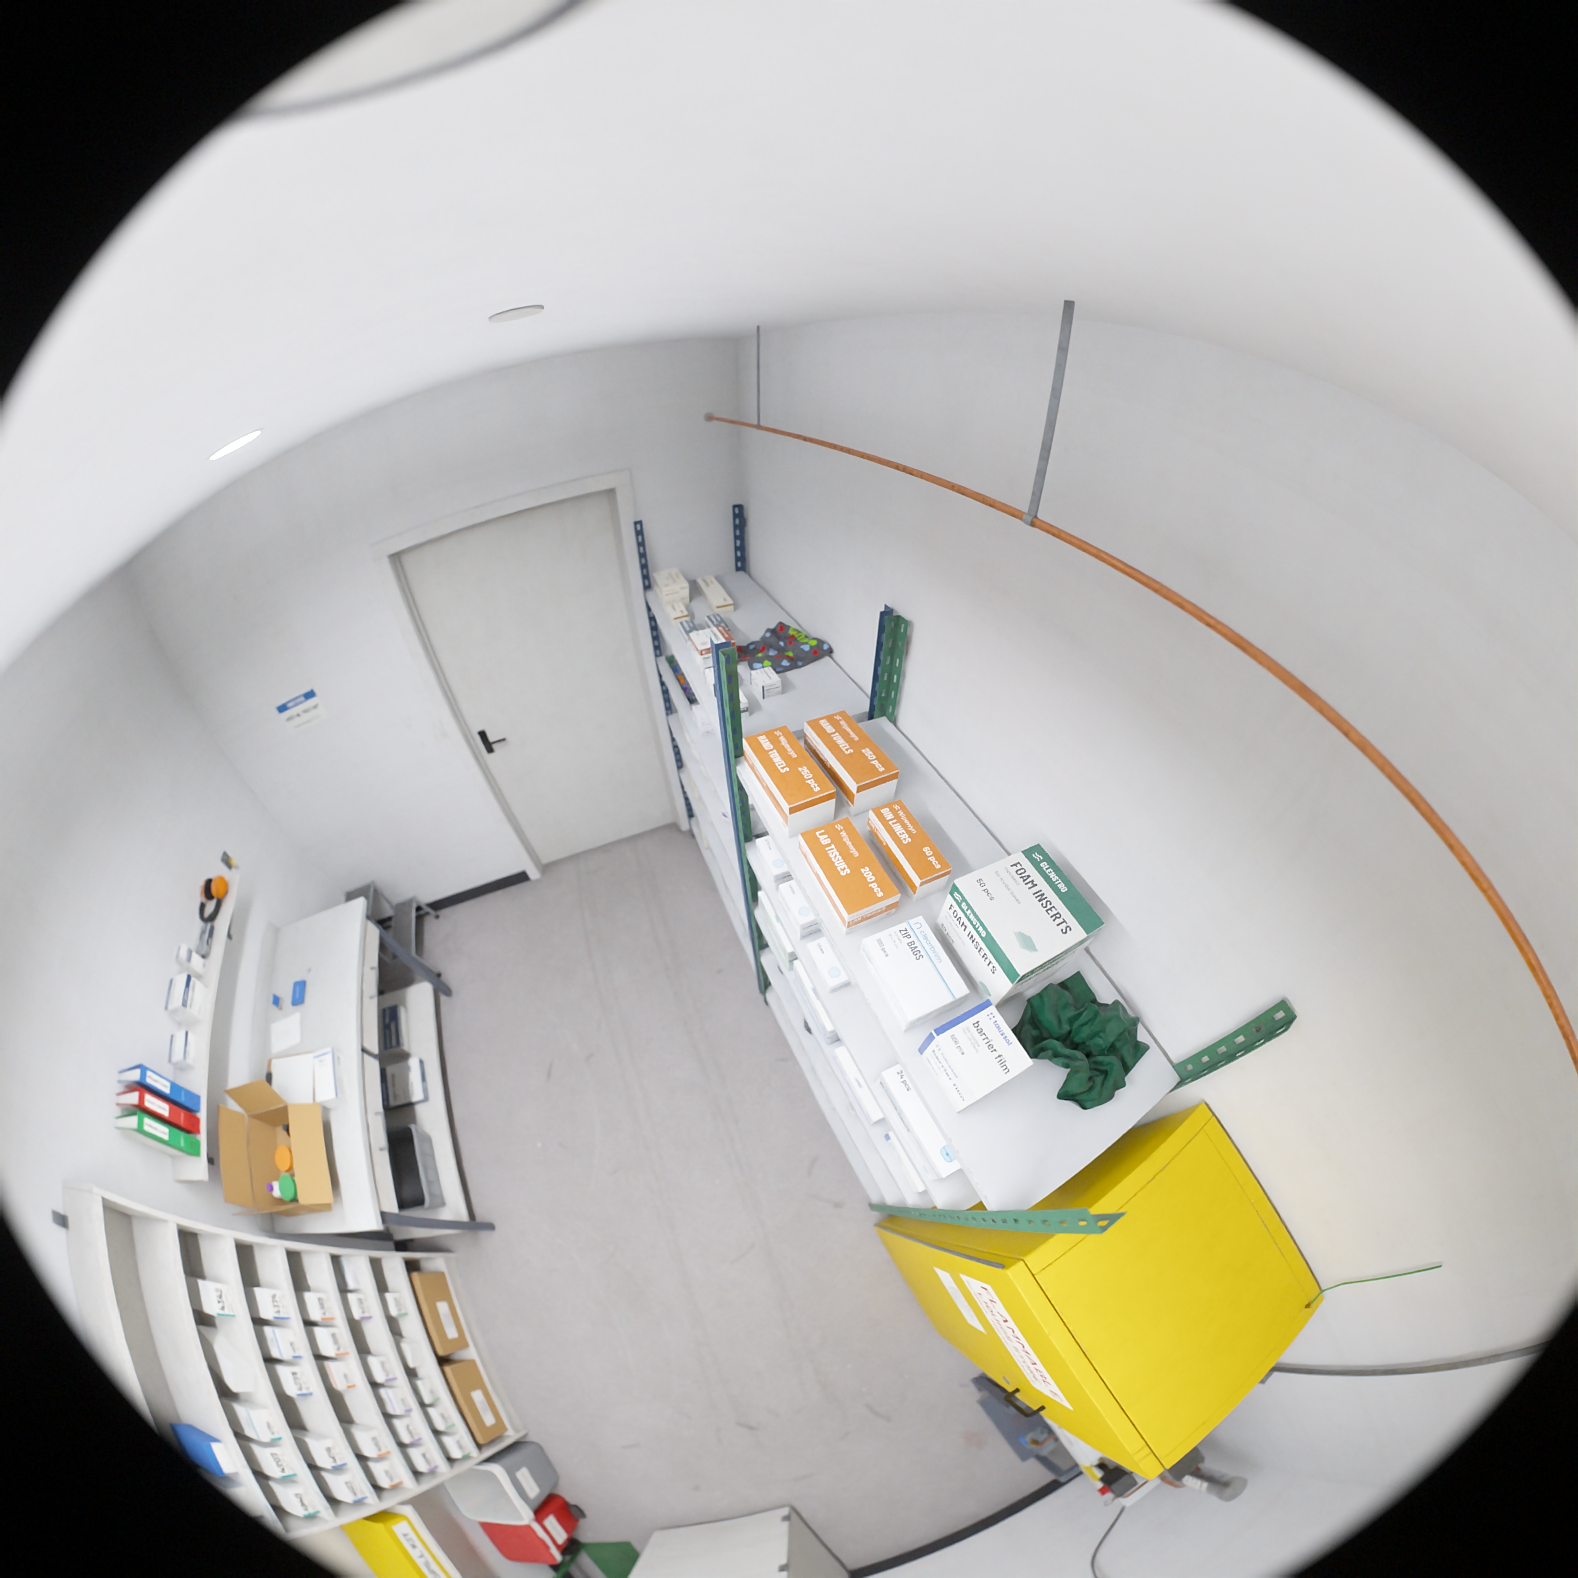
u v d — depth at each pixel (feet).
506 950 8.335
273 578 3.702
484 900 9.019
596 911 9.055
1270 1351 0.972
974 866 3.509
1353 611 1.121
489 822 8.070
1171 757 2.184
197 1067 2.217
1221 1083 2.169
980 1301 2.266
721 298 1.979
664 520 6.109
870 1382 3.959
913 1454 3.019
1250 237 0.282
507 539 5.460
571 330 2.338
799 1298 4.895
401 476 3.990
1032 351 1.870
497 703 6.991
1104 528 2.065
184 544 2.501
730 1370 4.046
